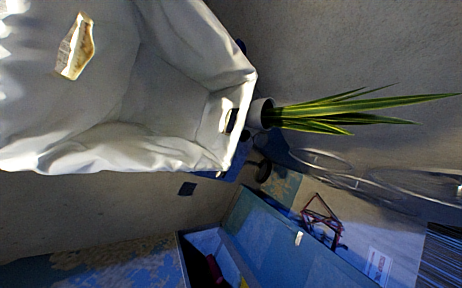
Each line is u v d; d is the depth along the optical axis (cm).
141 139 19.3
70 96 10.7
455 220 82.4
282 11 25.8
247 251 142.2
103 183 78.6
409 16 18.5
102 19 10.6
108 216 84.7
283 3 24.5
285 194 228.5
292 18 26.1
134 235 100.9
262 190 265.1
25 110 7.7
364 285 80.7
